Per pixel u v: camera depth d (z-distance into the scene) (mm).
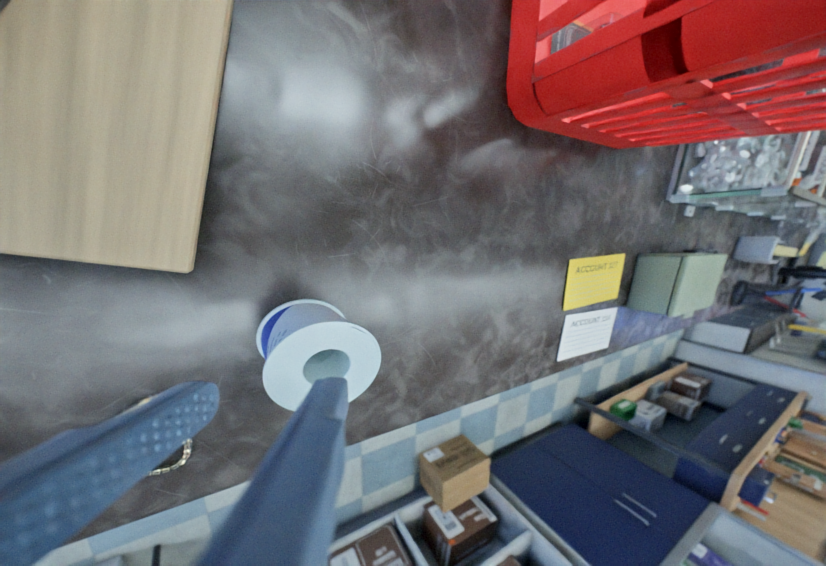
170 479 189
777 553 1348
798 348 2939
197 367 180
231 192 167
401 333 251
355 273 217
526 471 1720
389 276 231
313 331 148
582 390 2320
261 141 168
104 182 131
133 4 122
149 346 166
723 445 1778
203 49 136
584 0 176
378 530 1386
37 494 51
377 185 208
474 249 268
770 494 1845
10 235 121
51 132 120
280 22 159
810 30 117
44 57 114
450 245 254
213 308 177
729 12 126
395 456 1473
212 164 160
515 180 272
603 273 388
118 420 73
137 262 143
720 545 1519
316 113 178
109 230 135
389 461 1461
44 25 112
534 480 1657
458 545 1350
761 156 485
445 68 212
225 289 177
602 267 383
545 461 1799
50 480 53
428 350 271
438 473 1425
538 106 229
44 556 52
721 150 391
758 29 124
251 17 153
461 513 1488
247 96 160
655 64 158
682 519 1439
